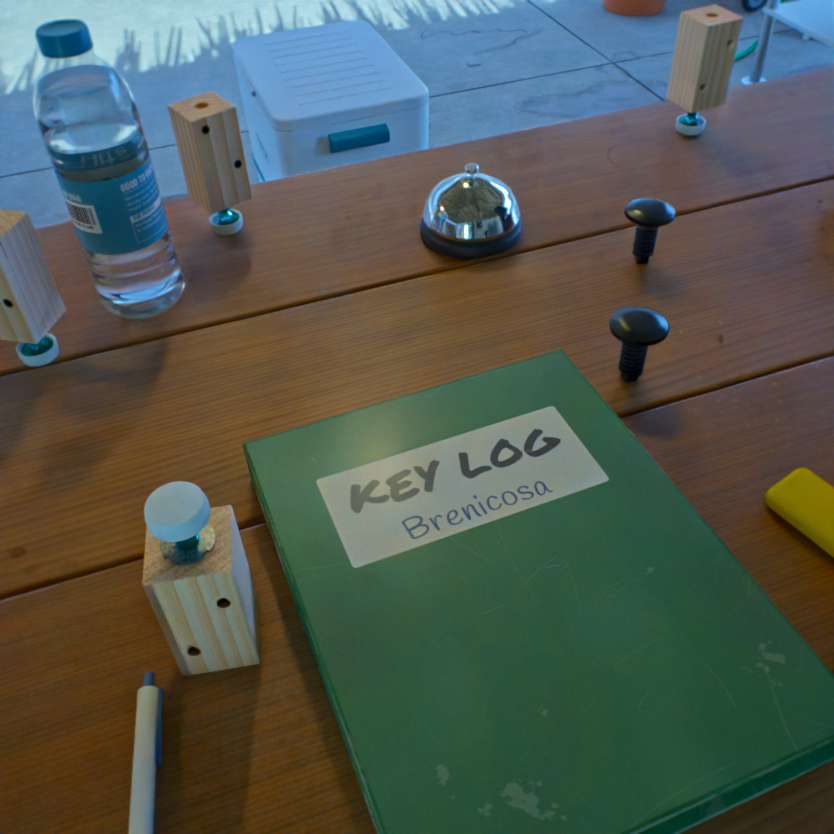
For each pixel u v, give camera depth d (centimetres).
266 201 76.9
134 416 57.3
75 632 45.4
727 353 60.1
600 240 70.9
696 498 50.7
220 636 41.4
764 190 75.8
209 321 64.5
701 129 83.3
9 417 57.6
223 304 66.0
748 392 57.1
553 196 76.1
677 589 42.6
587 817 34.9
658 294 65.3
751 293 65.0
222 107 66.0
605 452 49.4
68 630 45.5
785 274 66.7
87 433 56.3
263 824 38.0
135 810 37.7
